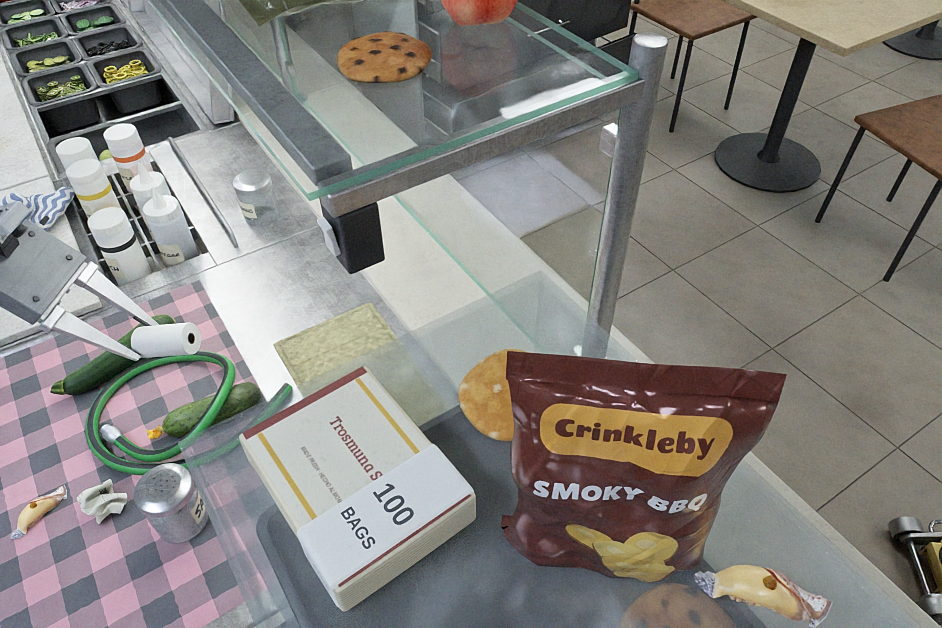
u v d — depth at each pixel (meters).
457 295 1.209
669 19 2.985
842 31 2.258
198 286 1.252
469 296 1.207
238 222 1.377
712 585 0.462
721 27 2.942
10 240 0.775
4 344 1.158
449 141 0.563
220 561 0.899
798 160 3.020
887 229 2.729
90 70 1.843
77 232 1.361
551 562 0.469
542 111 0.600
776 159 2.994
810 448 2.047
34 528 0.933
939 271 2.561
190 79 1.747
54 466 0.998
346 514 0.463
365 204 0.551
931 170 2.226
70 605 0.861
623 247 0.797
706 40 3.859
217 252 1.316
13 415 1.060
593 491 0.398
